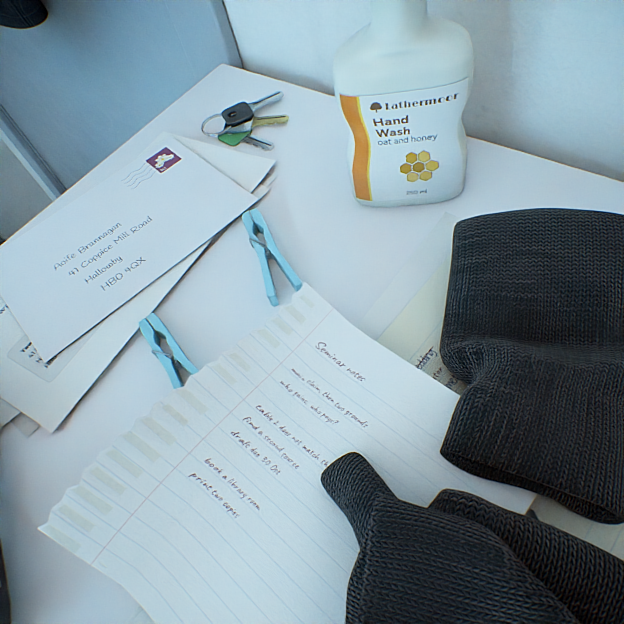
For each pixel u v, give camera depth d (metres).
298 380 0.244
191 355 0.287
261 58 0.454
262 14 0.414
